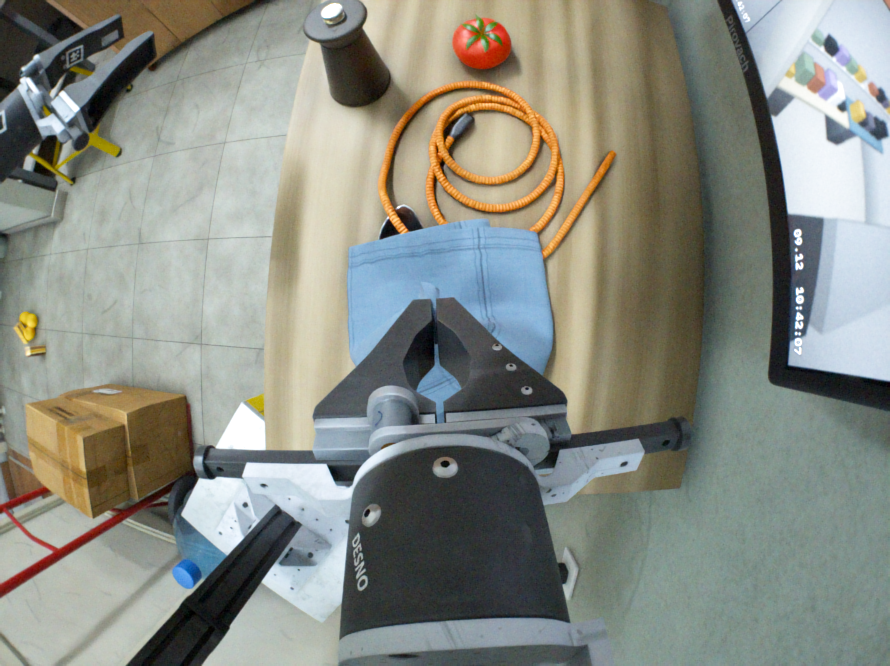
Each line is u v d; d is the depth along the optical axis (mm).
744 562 249
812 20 81
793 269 145
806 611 153
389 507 88
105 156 1079
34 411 648
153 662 227
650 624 372
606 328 358
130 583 743
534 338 331
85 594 602
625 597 458
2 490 1068
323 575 653
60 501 955
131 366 1118
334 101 349
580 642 67
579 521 710
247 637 712
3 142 110
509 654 64
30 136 131
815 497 187
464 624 61
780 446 240
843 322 110
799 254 139
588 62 344
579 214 353
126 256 1098
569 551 720
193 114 1071
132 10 689
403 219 341
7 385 1137
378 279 346
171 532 1052
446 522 81
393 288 346
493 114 349
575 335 359
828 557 154
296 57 1059
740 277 312
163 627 273
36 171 1080
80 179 1084
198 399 1119
